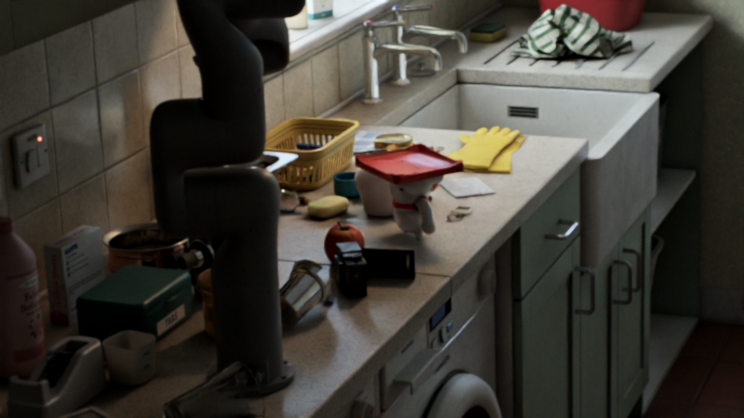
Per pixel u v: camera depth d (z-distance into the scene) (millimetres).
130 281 2765
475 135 3728
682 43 4542
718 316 5129
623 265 4125
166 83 3272
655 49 4489
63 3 2328
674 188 4842
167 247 2942
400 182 3024
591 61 4389
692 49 4899
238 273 2475
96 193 3068
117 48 3095
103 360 2659
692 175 4965
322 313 2811
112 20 3071
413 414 2998
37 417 2426
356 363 2611
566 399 3771
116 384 2570
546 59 4428
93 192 3058
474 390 3150
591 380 3962
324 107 3967
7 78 2783
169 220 2445
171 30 3273
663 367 4793
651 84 4222
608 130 4268
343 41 4039
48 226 2931
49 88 2900
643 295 4362
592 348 3946
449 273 2965
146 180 3231
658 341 4970
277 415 2445
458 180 3453
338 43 4013
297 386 2538
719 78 4934
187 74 3346
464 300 3191
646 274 4362
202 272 2737
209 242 2862
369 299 2863
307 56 3858
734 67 4909
